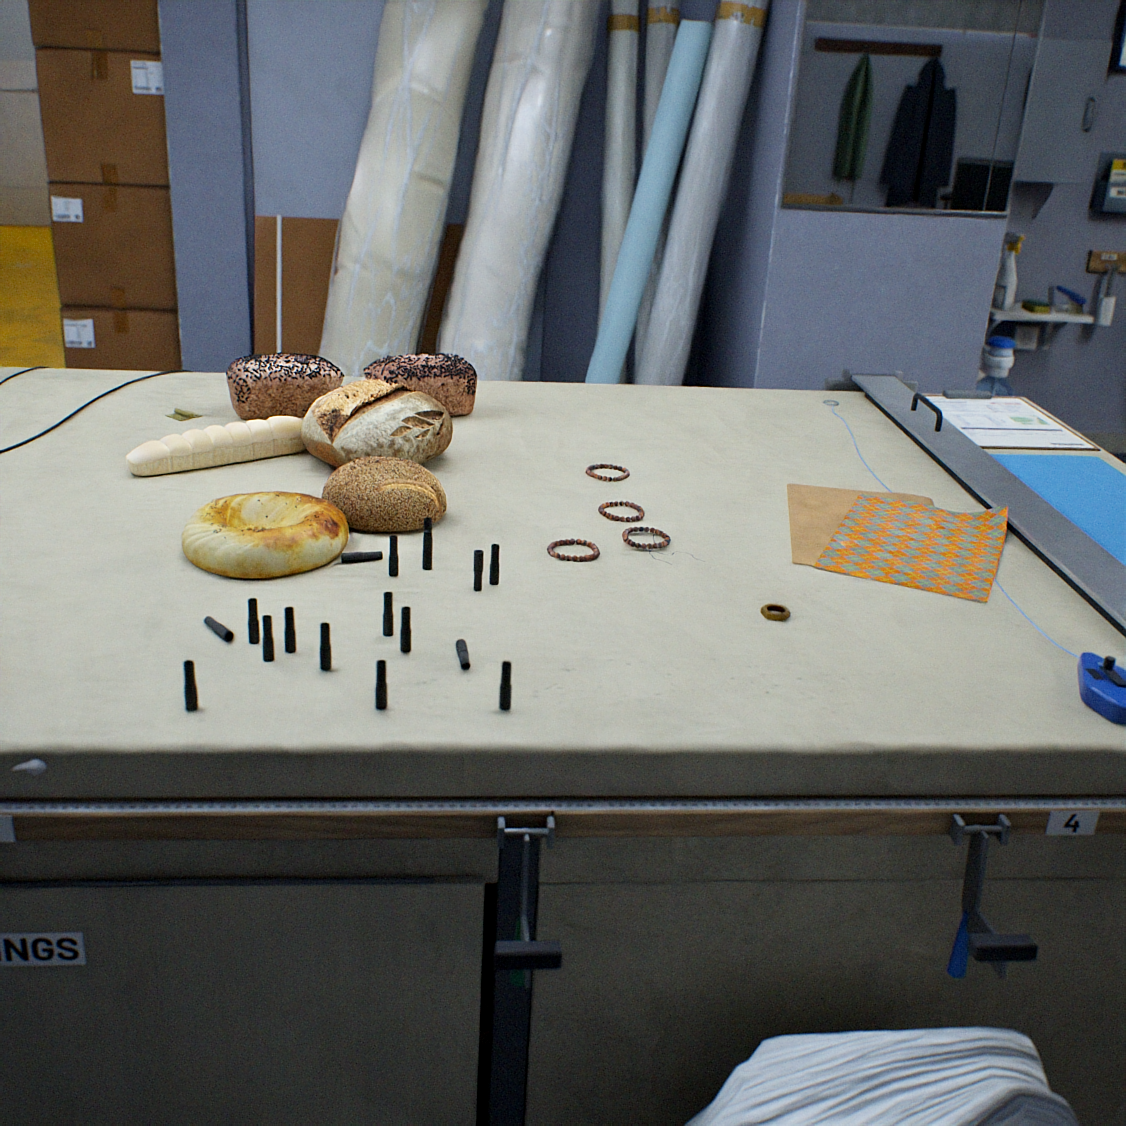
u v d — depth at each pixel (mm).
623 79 4141
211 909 1240
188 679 1196
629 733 1214
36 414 2021
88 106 4225
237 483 1782
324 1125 1364
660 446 2042
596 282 4555
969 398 2397
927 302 3803
